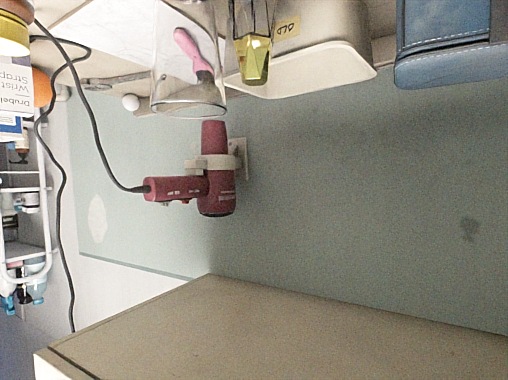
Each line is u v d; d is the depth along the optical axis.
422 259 0.483
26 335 1.445
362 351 0.401
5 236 1.459
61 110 1.078
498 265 0.430
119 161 0.910
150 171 0.835
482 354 0.388
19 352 1.516
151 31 0.427
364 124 0.514
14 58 0.418
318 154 0.563
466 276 0.452
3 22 0.235
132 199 0.891
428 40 0.284
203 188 0.545
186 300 0.579
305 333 0.449
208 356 0.398
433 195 0.467
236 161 0.632
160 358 0.396
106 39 0.449
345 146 0.535
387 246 0.510
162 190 0.463
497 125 0.417
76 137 1.036
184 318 0.506
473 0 0.267
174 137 0.771
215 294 0.606
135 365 0.382
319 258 0.580
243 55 0.293
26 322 1.431
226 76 0.393
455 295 0.462
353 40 0.328
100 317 1.051
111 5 0.361
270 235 0.637
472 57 0.277
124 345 0.428
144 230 0.872
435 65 0.296
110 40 0.452
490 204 0.429
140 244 0.888
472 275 0.448
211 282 0.675
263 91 0.495
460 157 0.444
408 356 0.387
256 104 0.628
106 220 0.977
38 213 1.256
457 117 0.442
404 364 0.372
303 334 0.447
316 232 0.579
